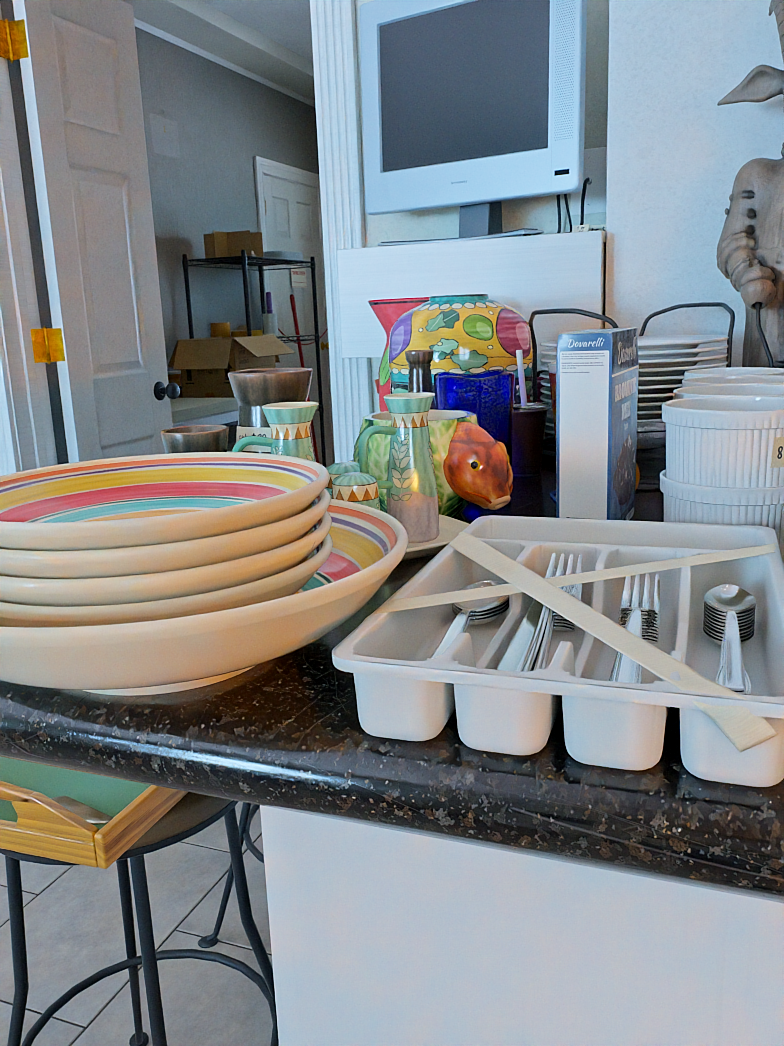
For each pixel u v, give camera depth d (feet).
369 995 1.702
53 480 2.124
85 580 1.525
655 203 4.791
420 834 1.478
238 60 16.859
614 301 4.981
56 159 7.535
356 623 2.086
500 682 1.364
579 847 1.346
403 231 5.907
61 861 2.993
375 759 1.481
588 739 1.367
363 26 5.374
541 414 3.755
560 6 4.685
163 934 5.497
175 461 2.259
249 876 6.036
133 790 3.063
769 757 1.280
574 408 2.557
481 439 2.940
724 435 2.252
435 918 1.605
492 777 1.407
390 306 4.547
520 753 1.419
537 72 4.835
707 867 1.277
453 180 5.221
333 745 1.520
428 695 1.457
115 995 5.020
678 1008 1.466
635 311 4.951
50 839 2.737
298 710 1.635
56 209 7.560
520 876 1.521
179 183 15.710
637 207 4.829
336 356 6.233
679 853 1.287
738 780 1.304
